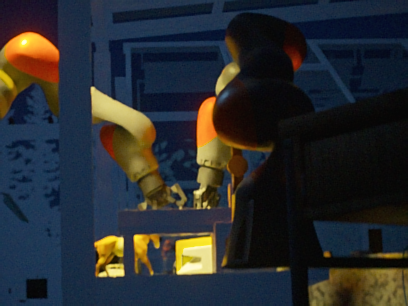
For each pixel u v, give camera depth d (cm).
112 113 319.4
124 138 322.0
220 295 270.2
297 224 191.8
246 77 259.5
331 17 550.2
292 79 272.3
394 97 176.2
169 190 325.9
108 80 506.7
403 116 180.5
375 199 177.5
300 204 191.3
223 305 269.8
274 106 249.3
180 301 269.3
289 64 272.0
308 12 548.9
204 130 319.2
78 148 250.8
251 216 244.6
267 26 287.0
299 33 291.1
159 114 547.6
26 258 1111.5
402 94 174.9
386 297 326.8
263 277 264.4
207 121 318.3
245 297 270.5
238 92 253.0
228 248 249.1
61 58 254.2
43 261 1111.6
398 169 173.9
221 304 269.8
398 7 552.5
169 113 548.0
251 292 270.8
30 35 310.9
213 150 318.7
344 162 183.5
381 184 176.5
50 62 309.9
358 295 334.6
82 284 245.5
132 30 541.4
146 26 542.3
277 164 248.2
